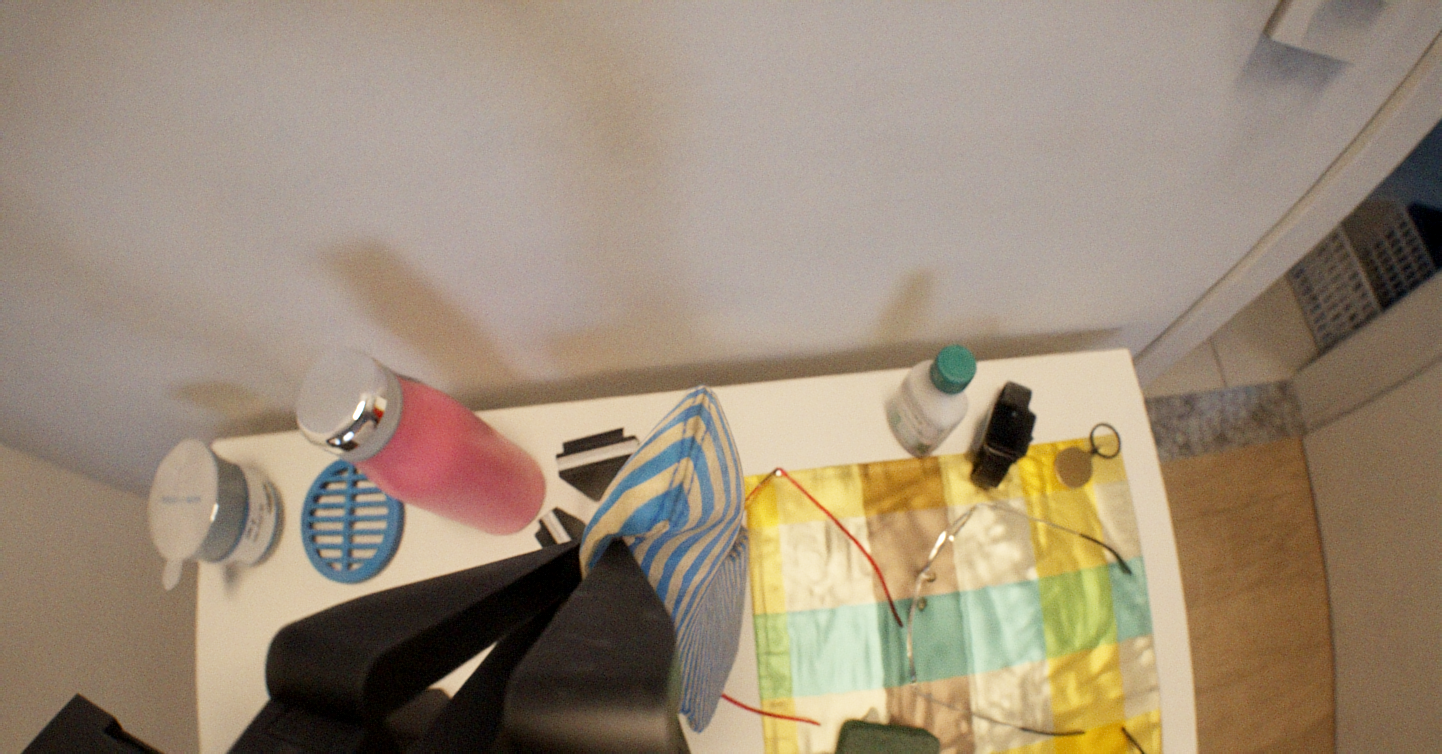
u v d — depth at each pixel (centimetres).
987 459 40.9
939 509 43.7
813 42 21.3
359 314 36.9
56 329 30.3
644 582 10.4
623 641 7.7
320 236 28.7
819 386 47.8
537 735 6.2
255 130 20.7
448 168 25.8
